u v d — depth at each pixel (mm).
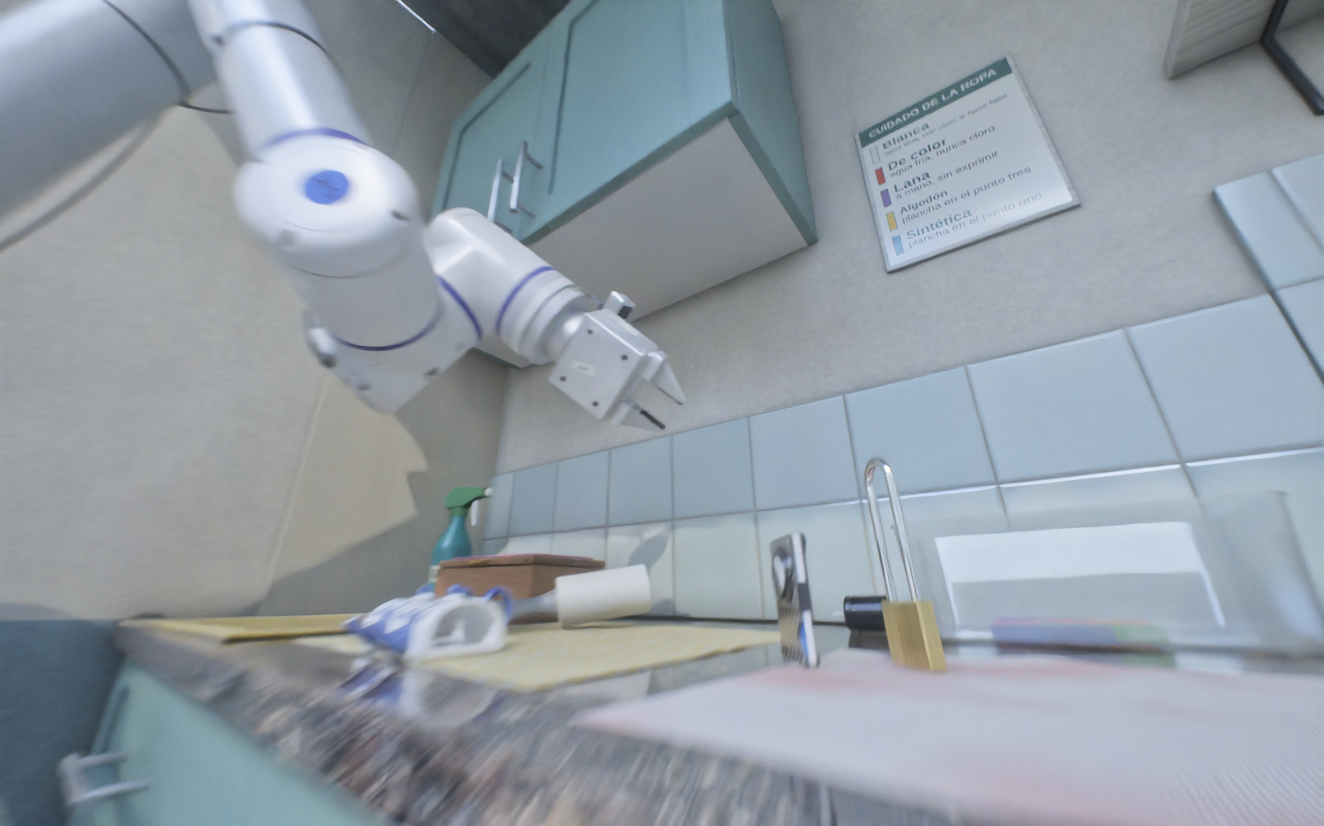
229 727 294
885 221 692
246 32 339
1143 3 572
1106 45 585
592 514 872
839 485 615
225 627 449
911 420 585
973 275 601
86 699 566
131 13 465
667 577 732
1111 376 479
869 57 815
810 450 653
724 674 239
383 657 296
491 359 1195
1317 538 366
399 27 1197
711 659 290
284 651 318
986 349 566
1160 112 528
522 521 991
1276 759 107
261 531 748
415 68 1210
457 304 447
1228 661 248
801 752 121
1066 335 521
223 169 815
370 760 155
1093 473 465
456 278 449
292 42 351
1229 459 410
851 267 712
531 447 1068
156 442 672
